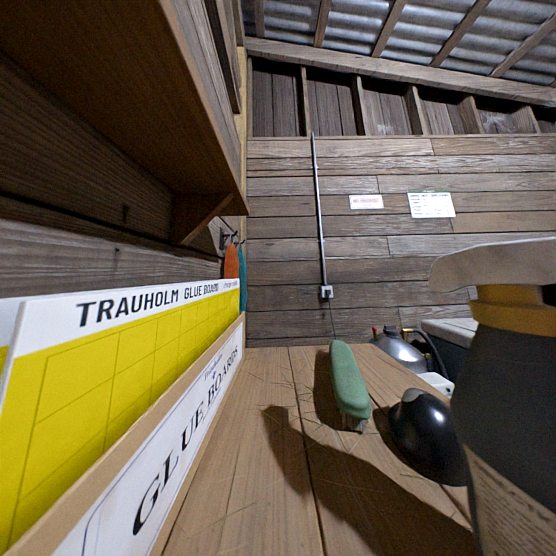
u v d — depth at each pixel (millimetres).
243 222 1008
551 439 77
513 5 1039
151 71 134
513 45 1188
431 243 1107
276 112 1430
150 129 186
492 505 92
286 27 1317
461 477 139
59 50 120
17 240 125
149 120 175
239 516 127
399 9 1115
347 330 995
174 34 115
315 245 1092
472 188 1191
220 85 664
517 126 1427
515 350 89
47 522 59
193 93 151
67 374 74
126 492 88
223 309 275
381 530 118
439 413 166
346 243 1098
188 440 146
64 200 154
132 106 160
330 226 1119
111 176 200
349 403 188
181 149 216
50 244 144
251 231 1104
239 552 110
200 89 155
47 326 69
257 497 137
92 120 173
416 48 1291
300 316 1006
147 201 257
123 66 130
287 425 202
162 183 293
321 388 265
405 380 277
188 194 326
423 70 1346
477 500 99
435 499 133
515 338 90
